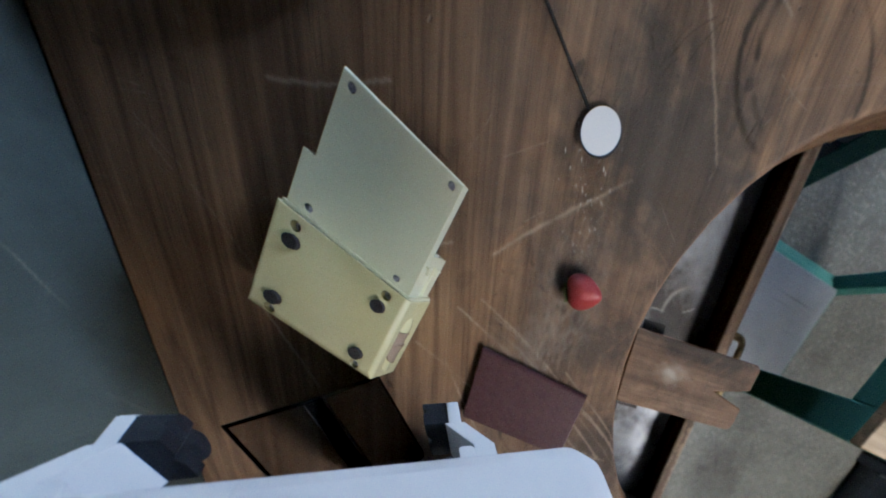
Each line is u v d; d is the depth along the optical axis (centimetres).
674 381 29.6
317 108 19.5
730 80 20.0
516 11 18.1
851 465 146.1
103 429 23.5
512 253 23.8
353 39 18.2
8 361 18.8
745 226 42.0
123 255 22.4
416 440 30.7
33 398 20.0
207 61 18.3
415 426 30.1
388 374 27.5
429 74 19.1
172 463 10.9
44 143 18.5
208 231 22.0
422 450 31.3
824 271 93.9
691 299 45.9
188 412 28.1
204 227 21.9
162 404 26.9
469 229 22.9
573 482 11.2
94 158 19.9
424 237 20.0
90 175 20.3
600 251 24.0
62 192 19.5
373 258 20.4
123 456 10.0
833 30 19.2
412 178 18.6
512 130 20.5
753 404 127.9
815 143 23.5
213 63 18.3
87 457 9.4
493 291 24.9
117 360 23.5
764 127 21.2
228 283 23.6
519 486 10.6
